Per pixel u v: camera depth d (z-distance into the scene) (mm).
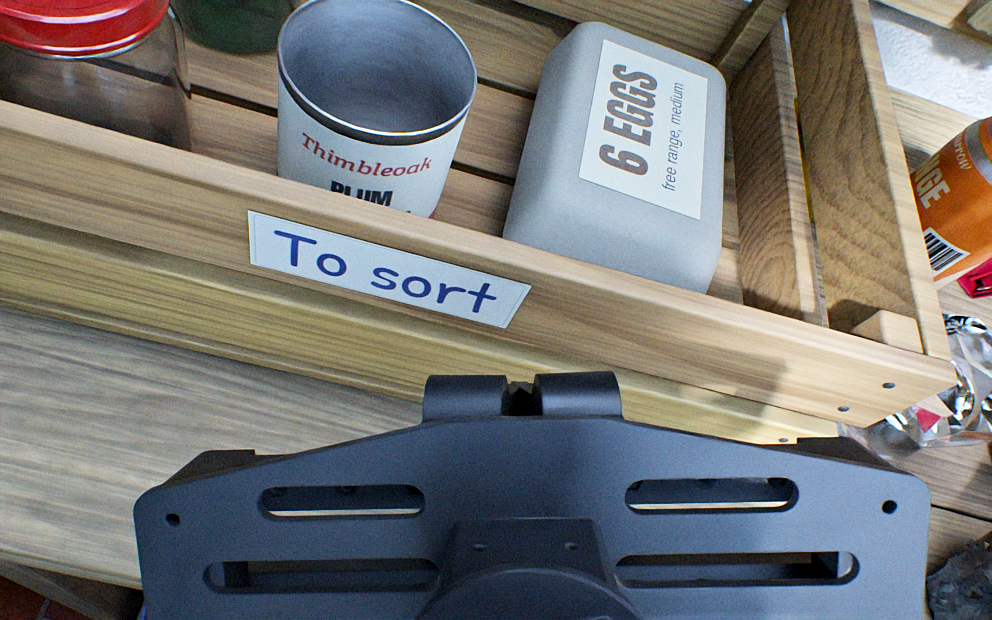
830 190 327
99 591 670
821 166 339
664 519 131
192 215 216
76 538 263
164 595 136
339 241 217
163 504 133
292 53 273
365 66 308
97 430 283
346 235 215
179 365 304
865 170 305
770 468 129
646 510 133
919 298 258
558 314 238
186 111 359
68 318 297
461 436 129
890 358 240
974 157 366
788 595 133
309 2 265
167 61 371
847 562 134
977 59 564
